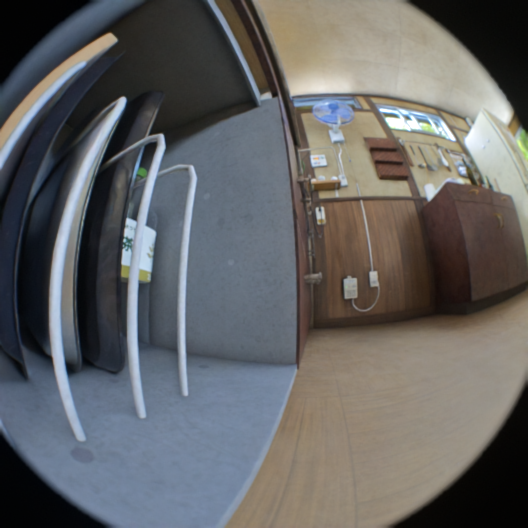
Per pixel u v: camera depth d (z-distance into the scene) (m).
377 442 0.119
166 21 0.123
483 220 0.588
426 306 1.033
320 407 0.247
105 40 0.065
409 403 0.173
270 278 0.274
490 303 0.516
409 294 1.106
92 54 0.064
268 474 0.106
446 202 0.797
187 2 0.087
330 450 0.132
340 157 1.479
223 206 0.322
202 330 0.288
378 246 1.255
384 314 1.140
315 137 1.594
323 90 1.625
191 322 0.296
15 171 0.104
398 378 0.277
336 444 0.141
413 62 0.703
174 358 0.248
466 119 0.917
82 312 0.148
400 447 0.090
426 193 1.070
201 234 0.323
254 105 0.364
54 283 0.056
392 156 1.265
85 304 0.147
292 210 0.285
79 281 0.155
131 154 0.170
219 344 0.275
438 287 0.981
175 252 0.333
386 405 0.196
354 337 0.817
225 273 0.296
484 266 0.558
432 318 0.860
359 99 1.539
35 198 0.173
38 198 0.163
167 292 0.321
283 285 0.266
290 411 0.247
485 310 0.495
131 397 0.111
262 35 0.275
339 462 0.106
